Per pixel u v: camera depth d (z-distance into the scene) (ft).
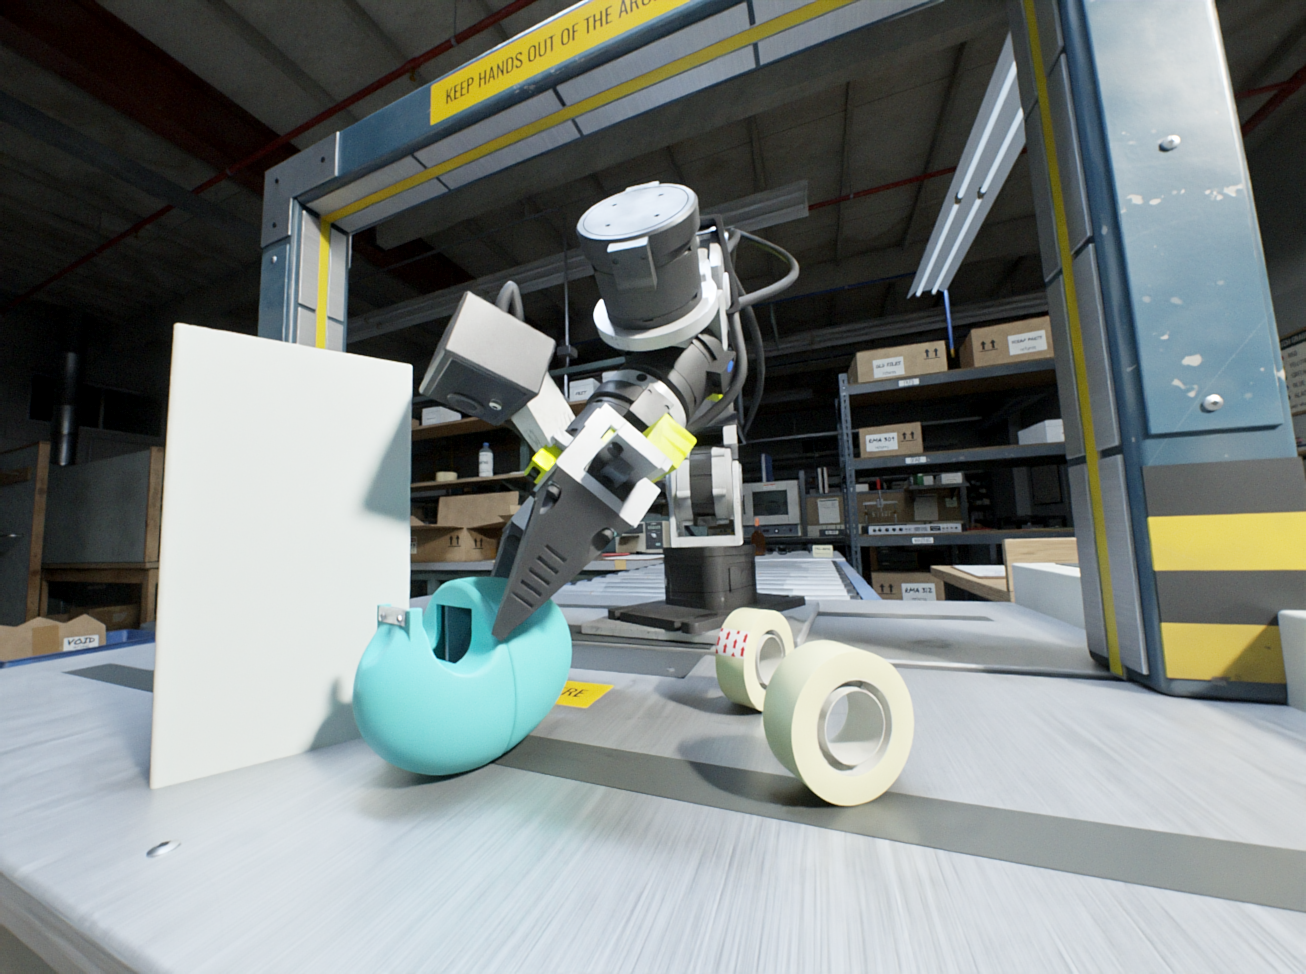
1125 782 0.553
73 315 15.916
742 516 14.632
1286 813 0.478
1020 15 1.100
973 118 9.993
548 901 0.405
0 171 10.305
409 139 1.663
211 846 0.489
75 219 11.991
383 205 1.951
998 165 8.044
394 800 0.572
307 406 0.756
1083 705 0.792
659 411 0.806
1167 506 0.820
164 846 0.483
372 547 0.797
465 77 1.575
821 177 11.638
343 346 2.087
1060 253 1.032
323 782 0.620
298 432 0.745
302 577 0.732
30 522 10.508
